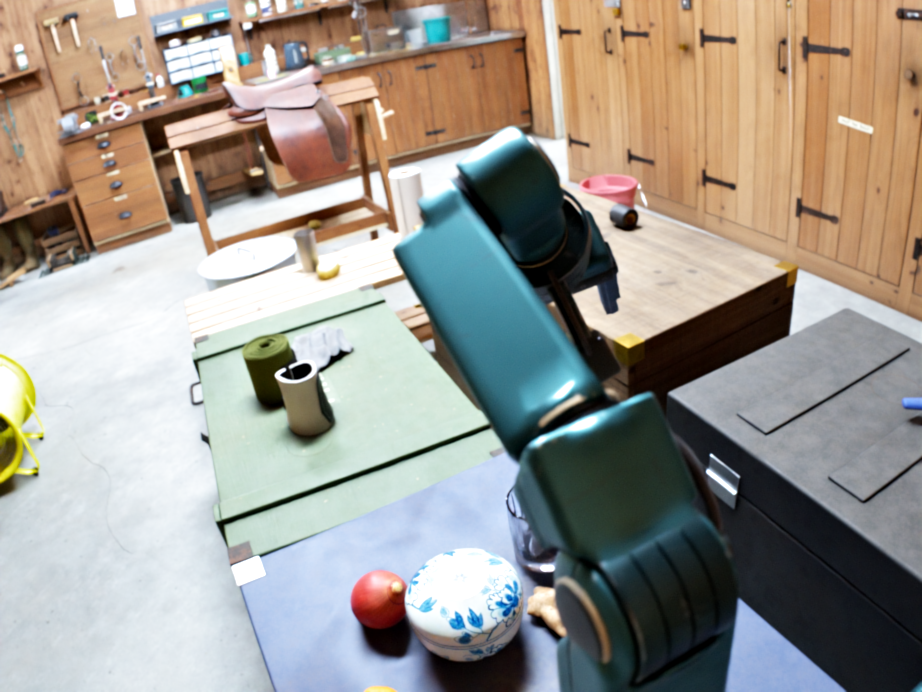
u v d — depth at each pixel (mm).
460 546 872
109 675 1408
